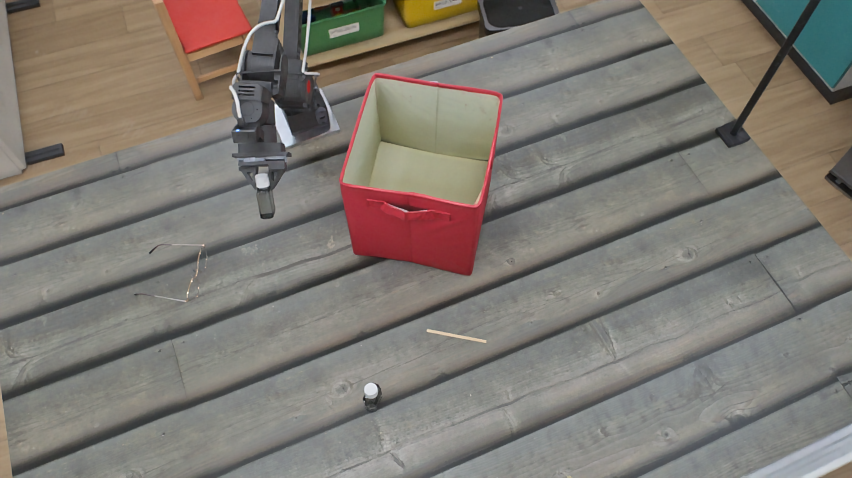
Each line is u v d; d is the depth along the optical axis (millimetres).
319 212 1574
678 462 1311
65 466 1299
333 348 1416
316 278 1493
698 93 1754
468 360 1406
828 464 618
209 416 1346
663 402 1367
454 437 1330
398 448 1320
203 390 1371
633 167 1642
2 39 2839
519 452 1318
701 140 1682
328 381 1382
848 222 2554
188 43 2595
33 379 1380
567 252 1529
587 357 1411
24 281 1484
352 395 1369
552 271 1506
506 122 1704
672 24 3041
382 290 1480
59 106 2790
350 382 1382
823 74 2720
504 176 1626
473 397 1369
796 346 1426
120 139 2712
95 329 1432
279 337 1427
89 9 3057
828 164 2681
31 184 1605
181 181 1612
